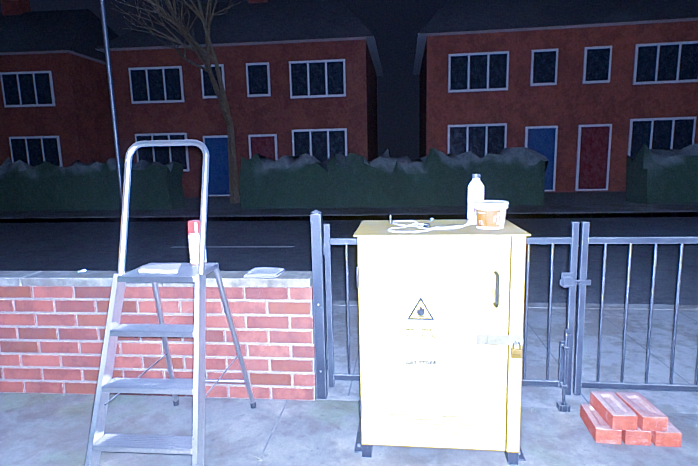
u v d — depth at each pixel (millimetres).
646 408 2094
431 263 1817
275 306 2390
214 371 2487
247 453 2029
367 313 1874
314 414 2324
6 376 2614
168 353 2303
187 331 1808
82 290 2489
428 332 1859
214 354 2466
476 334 1841
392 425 1931
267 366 2445
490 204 1853
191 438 1801
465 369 1867
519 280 1792
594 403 2195
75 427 2268
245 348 2443
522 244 1770
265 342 2426
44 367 2590
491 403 1877
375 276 1848
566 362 2282
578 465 1910
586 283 2234
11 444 2149
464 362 1863
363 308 1873
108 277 2443
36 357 2578
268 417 2307
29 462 2015
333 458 1981
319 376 2450
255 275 2350
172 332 1810
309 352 2409
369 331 1885
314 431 2179
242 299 2412
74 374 2569
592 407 2216
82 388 2577
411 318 1858
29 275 2530
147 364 2515
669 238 2179
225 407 2411
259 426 2231
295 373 2440
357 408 2370
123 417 2344
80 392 2582
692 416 2250
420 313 1851
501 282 1800
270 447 2067
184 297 2436
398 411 1922
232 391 2488
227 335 2442
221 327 2438
